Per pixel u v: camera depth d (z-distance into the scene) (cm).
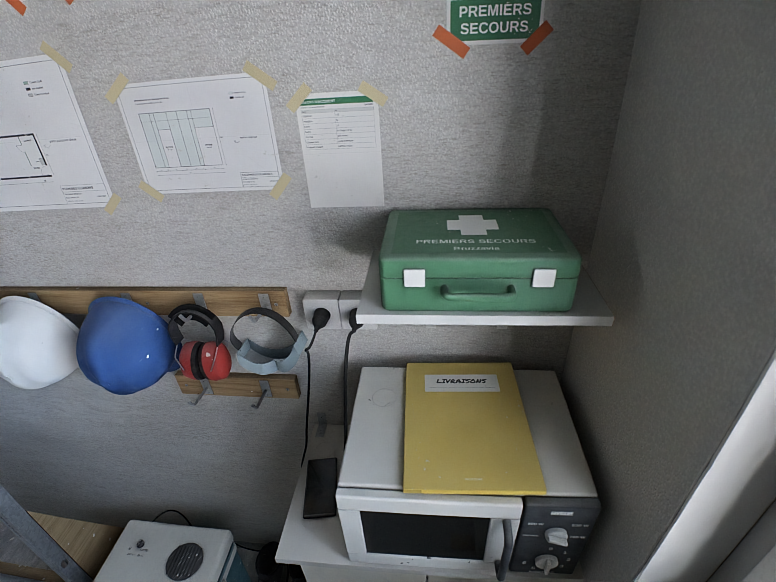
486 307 63.6
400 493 69.8
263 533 155.4
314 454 107.5
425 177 76.5
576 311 63.0
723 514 49.0
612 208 70.9
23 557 162.2
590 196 75.2
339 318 91.0
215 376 94.3
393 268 61.5
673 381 52.2
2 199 87.5
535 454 73.0
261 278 92.1
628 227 65.0
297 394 108.0
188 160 78.9
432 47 65.0
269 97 71.5
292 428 119.1
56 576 151.7
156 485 144.9
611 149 70.4
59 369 97.8
